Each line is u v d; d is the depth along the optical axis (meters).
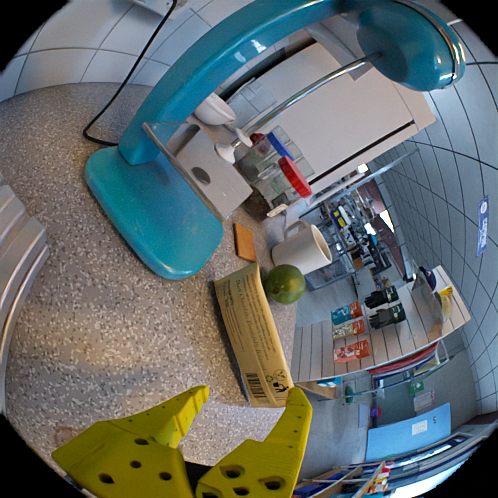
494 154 0.517
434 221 3.160
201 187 0.128
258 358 0.156
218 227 0.235
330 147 0.691
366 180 3.002
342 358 0.948
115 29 0.075
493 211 0.887
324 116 0.622
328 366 1.104
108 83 0.183
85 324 0.087
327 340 1.301
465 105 0.579
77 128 0.124
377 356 0.902
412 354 0.810
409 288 1.076
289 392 0.077
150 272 0.156
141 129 0.129
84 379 0.063
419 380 1.494
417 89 0.074
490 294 1.159
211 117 0.397
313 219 5.984
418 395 2.336
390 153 3.880
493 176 0.684
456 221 2.079
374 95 0.502
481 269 1.460
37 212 0.076
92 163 0.119
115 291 0.120
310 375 1.135
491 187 0.795
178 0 0.076
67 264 0.092
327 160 0.725
